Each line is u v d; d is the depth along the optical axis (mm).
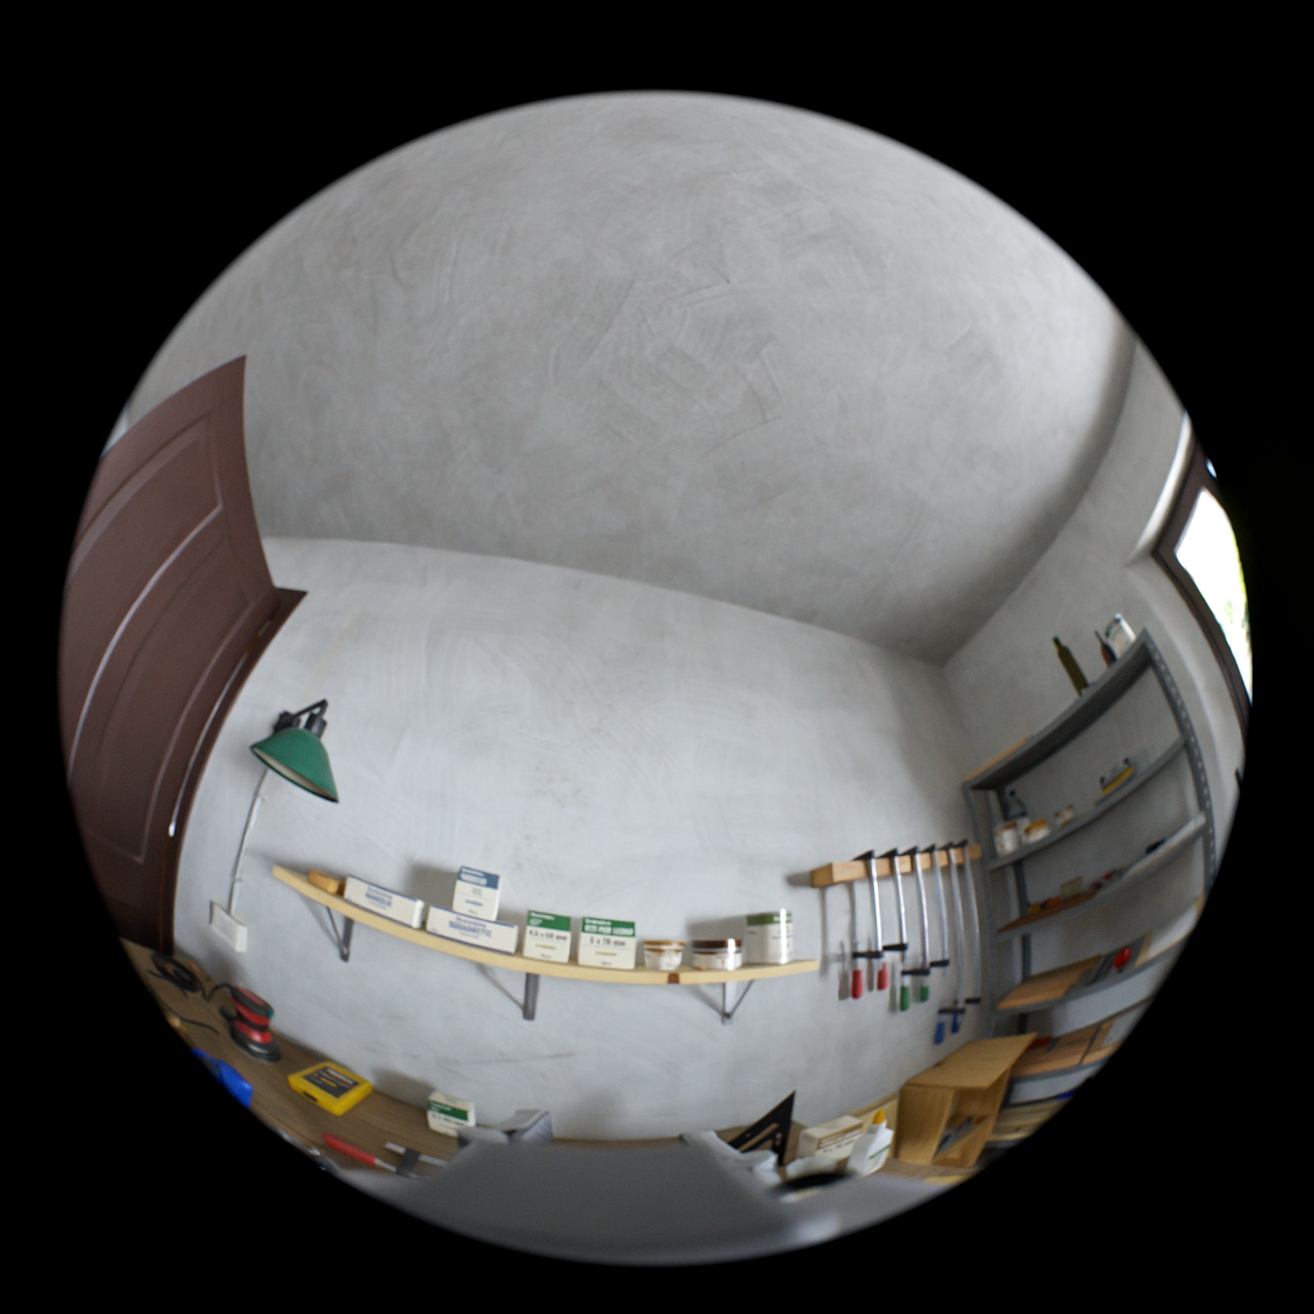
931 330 484
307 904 469
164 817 287
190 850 334
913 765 1144
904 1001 576
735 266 483
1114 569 565
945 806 1061
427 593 1094
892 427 780
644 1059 481
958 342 475
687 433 910
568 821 790
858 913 776
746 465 971
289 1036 212
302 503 972
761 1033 550
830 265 422
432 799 732
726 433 900
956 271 266
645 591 1338
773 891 787
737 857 827
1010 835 806
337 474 920
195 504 311
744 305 577
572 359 726
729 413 849
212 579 481
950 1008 524
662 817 853
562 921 565
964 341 462
